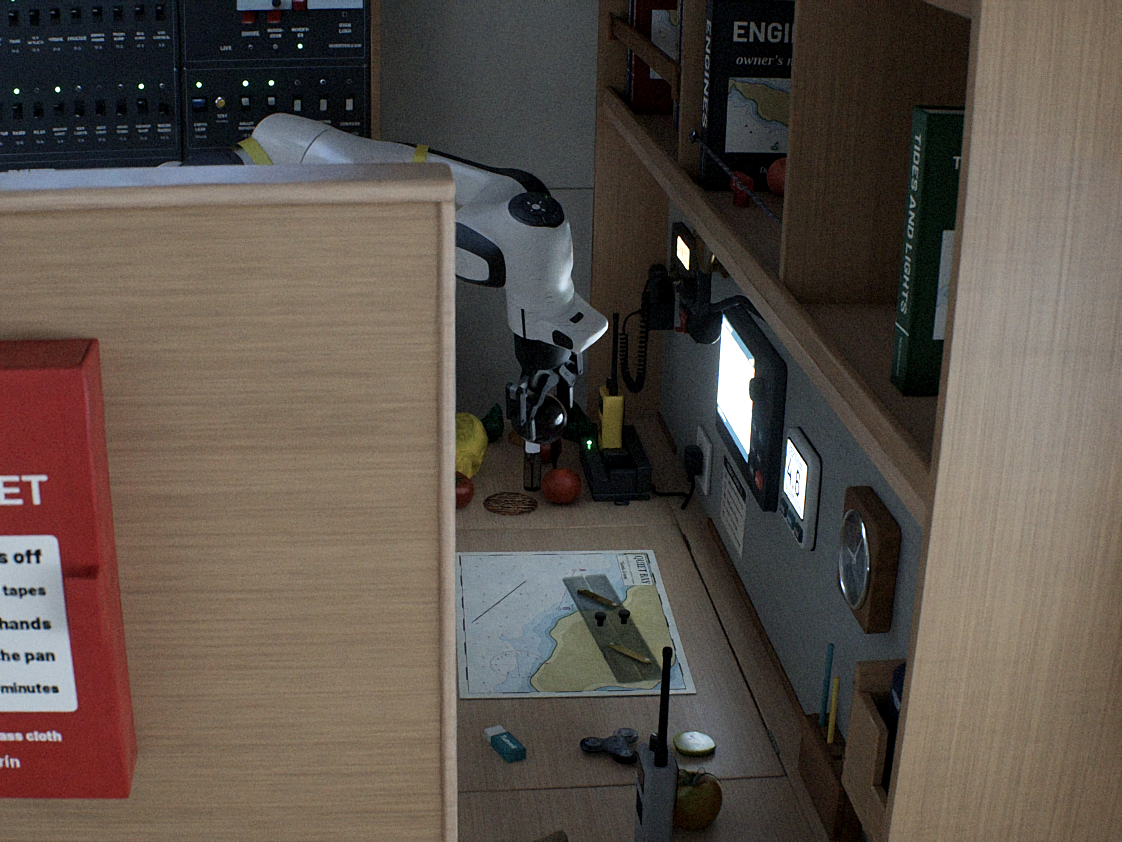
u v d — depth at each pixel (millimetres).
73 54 2822
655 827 1679
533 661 2103
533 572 2346
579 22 3189
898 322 1398
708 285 2481
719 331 1993
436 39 3169
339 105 2916
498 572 2344
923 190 1328
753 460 2150
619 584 2317
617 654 2126
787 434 1988
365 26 2871
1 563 938
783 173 2046
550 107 3244
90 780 997
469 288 3359
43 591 947
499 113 3236
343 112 2922
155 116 2882
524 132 3256
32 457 917
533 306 2080
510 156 3270
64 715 978
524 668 2086
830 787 1736
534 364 2148
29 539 934
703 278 2476
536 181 2145
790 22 2038
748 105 2071
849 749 1467
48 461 919
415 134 3232
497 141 3256
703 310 1977
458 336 3393
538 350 2132
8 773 989
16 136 2862
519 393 2146
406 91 3199
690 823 1738
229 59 2862
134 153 2901
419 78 3193
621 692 2034
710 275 2474
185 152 2912
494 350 3413
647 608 2249
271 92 2893
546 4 3169
